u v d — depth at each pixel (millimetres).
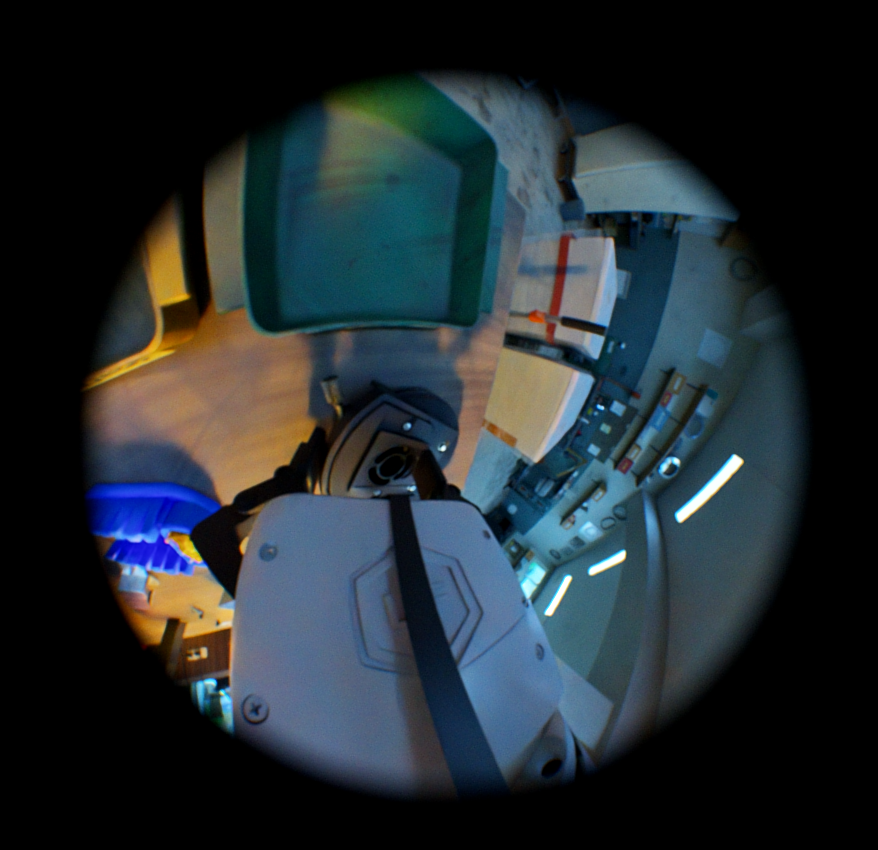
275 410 73
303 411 87
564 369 611
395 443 106
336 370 89
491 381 196
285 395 74
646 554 961
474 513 77
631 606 634
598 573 1975
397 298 83
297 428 88
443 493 104
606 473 2635
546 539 4251
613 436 2402
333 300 62
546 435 780
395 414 97
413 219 52
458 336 132
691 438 1063
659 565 765
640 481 1884
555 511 3881
